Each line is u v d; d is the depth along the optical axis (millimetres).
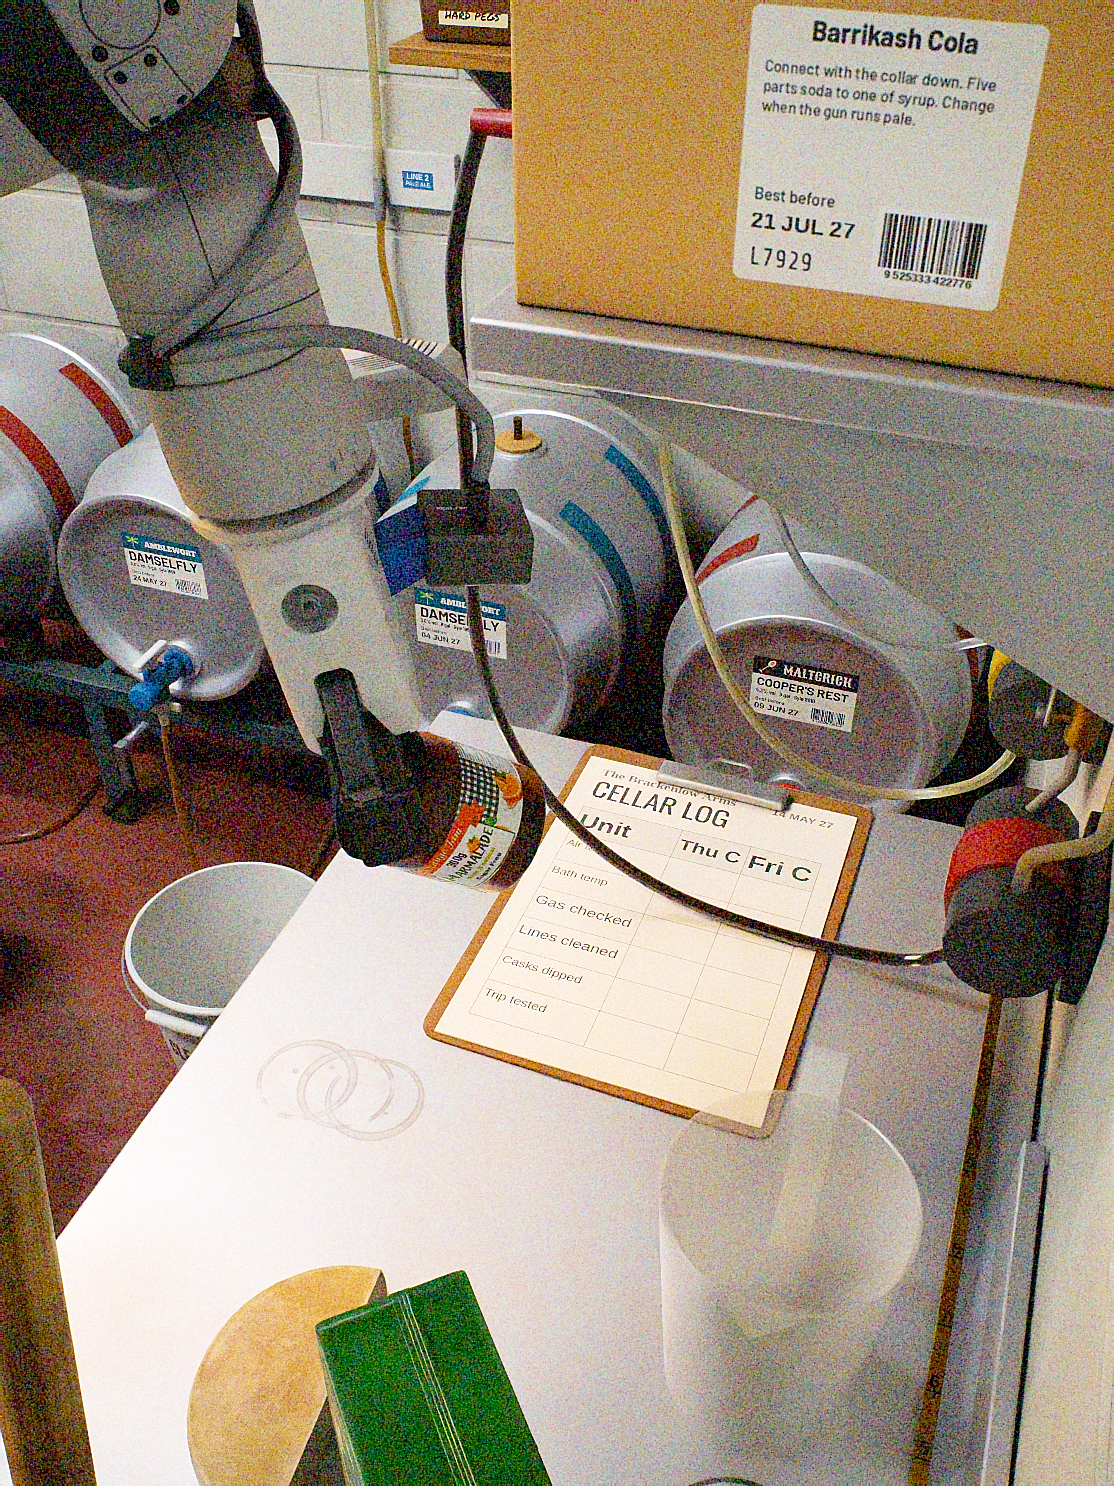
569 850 1000
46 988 2093
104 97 394
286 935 938
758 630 1676
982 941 746
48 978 2110
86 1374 694
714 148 534
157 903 1882
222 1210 770
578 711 1866
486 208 2042
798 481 590
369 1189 781
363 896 968
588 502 1853
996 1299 690
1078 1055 712
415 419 2300
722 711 1766
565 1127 814
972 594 592
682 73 523
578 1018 875
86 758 2539
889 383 545
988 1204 772
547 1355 703
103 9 377
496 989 894
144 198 443
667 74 525
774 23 501
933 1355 688
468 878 640
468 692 1900
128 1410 680
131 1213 768
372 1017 881
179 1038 1795
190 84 403
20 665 2250
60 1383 380
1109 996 653
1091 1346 498
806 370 554
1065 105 481
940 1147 802
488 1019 874
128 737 2182
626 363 580
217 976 2013
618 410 2159
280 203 445
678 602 2327
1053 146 490
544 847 1002
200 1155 799
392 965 917
